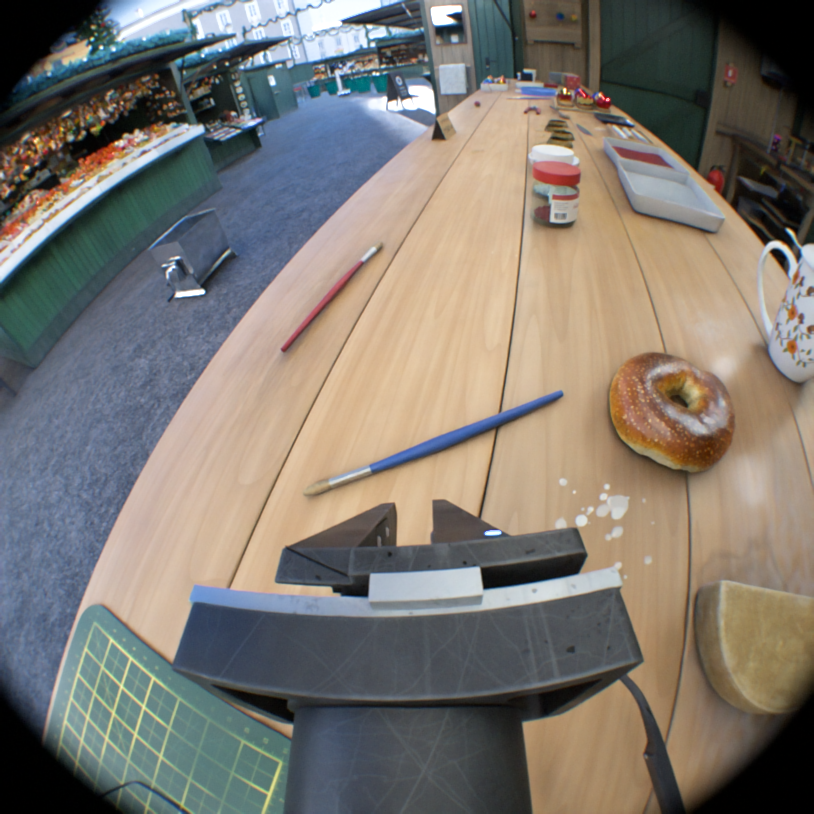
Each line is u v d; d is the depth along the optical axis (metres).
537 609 0.062
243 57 3.804
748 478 0.174
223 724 0.133
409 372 0.274
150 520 0.223
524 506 0.199
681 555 0.160
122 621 0.174
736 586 0.118
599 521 0.185
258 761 0.120
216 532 0.214
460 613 0.064
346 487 0.224
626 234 0.365
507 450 0.223
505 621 0.061
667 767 0.070
